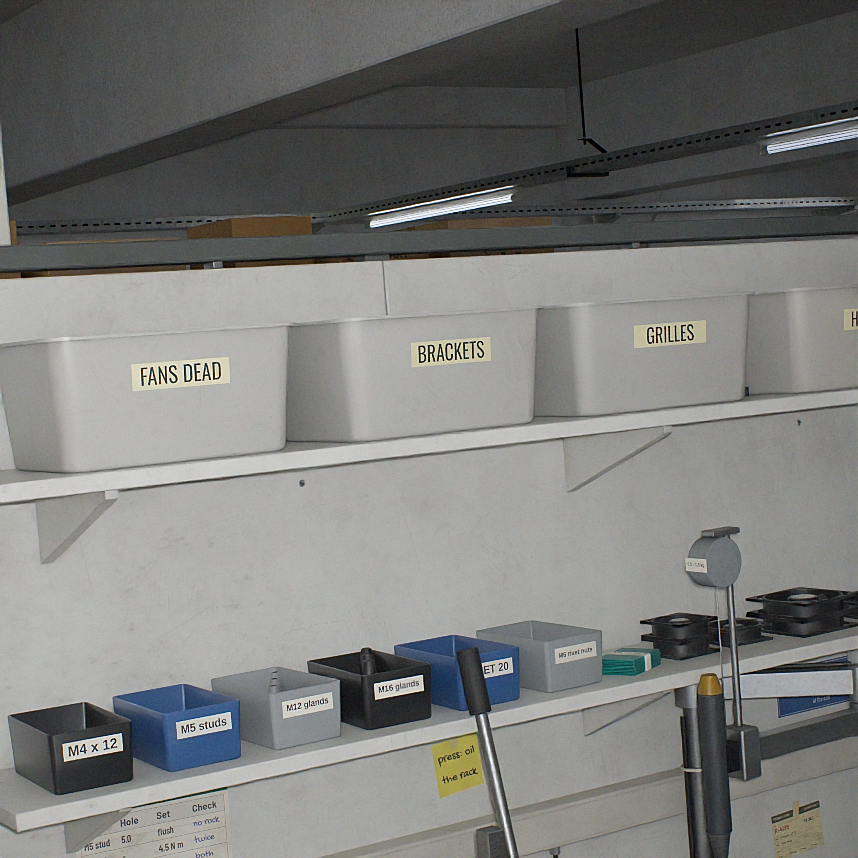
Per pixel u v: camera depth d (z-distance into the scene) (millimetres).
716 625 2658
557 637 2473
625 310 2346
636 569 2667
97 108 5854
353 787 2408
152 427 1994
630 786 2617
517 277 2565
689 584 2722
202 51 5153
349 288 2417
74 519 2059
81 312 2213
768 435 2808
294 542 2359
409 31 4207
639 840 2671
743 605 2780
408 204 7834
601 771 2633
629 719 2660
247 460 2025
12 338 2166
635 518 2666
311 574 2373
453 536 2493
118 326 2239
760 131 5927
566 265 2611
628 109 9053
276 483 2345
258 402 2062
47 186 6683
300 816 2365
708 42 8300
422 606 2466
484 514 2521
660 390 2386
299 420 2244
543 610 2576
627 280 2672
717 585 2382
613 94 9144
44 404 1975
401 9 4228
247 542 2322
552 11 3825
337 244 2407
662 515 2693
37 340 1937
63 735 1989
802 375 2536
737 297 2437
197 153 8469
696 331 2406
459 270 2512
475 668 2175
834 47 7819
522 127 9431
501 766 2537
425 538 2468
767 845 2809
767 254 2822
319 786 2380
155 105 5464
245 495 2321
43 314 2187
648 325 2366
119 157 5922
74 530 2063
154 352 1987
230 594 2310
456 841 2447
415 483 2459
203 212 8487
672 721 2705
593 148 9324
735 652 2420
